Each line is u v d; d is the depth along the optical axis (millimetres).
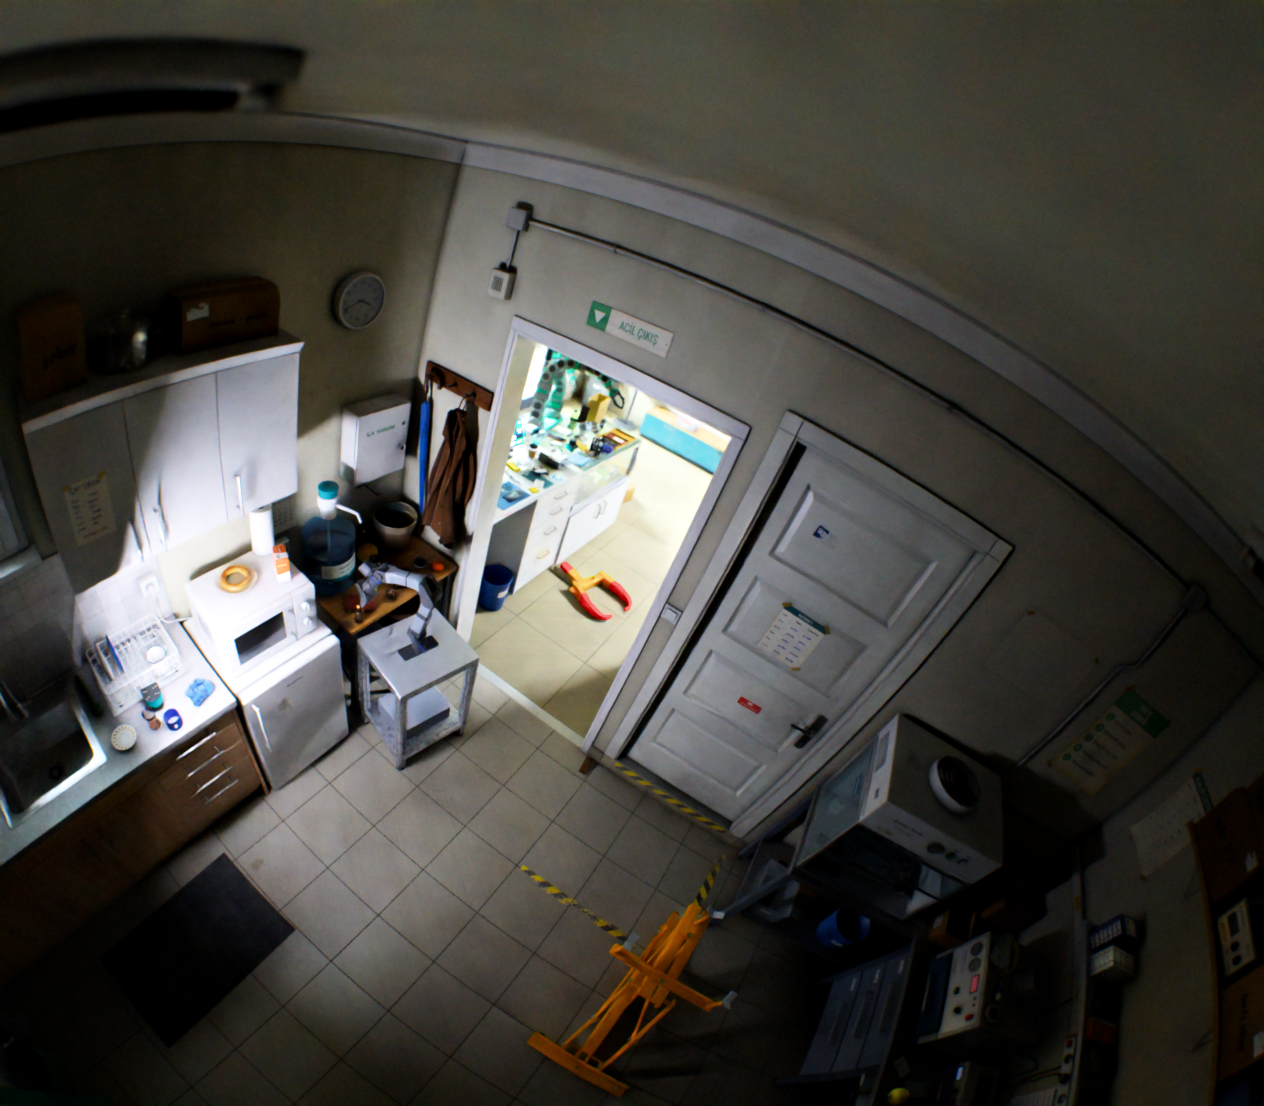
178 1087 846
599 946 2131
